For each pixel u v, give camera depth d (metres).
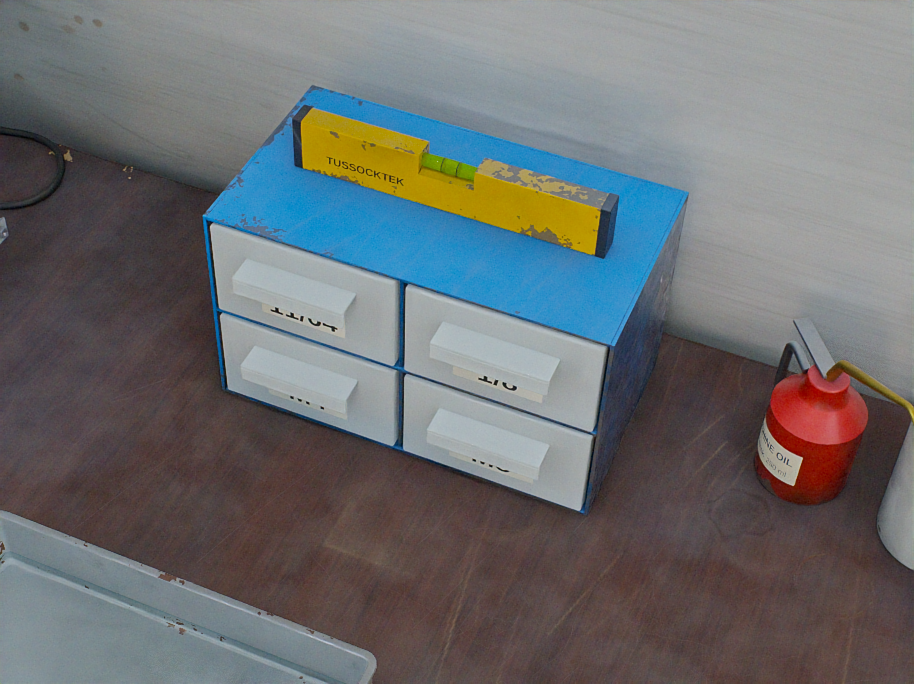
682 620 1.085
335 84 1.282
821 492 1.152
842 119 1.106
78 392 1.222
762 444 1.160
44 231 1.358
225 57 1.312
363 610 1.082
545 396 1.072
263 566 1.107
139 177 1.416
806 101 1.108
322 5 1.230
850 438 1.113
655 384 1.249
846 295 1.214
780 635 1.079
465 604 1.089
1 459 1.170
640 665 1.058
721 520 1.151
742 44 1.097
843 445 1.114
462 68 1.215
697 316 1.294
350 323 1.104
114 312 1.288
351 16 1.225
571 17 1.141
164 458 1.176
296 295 1.075
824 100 1.101
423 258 1.068
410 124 1.177
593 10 1.129
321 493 1.157
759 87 1.116
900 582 1.115
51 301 1.295
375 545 1.123
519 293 1.046
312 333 1.130
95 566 1.050
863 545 1.138
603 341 1.016
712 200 1.204
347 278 1.072
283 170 1.132
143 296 1.303
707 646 1.071
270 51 1.286
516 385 1.040
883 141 1.104
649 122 1.177
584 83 1.177
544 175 1.068
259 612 1.007
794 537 1.142
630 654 1.064
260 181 1.122
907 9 1.027
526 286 1.051
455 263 1.066
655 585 1.106
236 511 1.142
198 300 1.302
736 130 1.149
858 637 1.080
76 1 1.339
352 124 1.102
